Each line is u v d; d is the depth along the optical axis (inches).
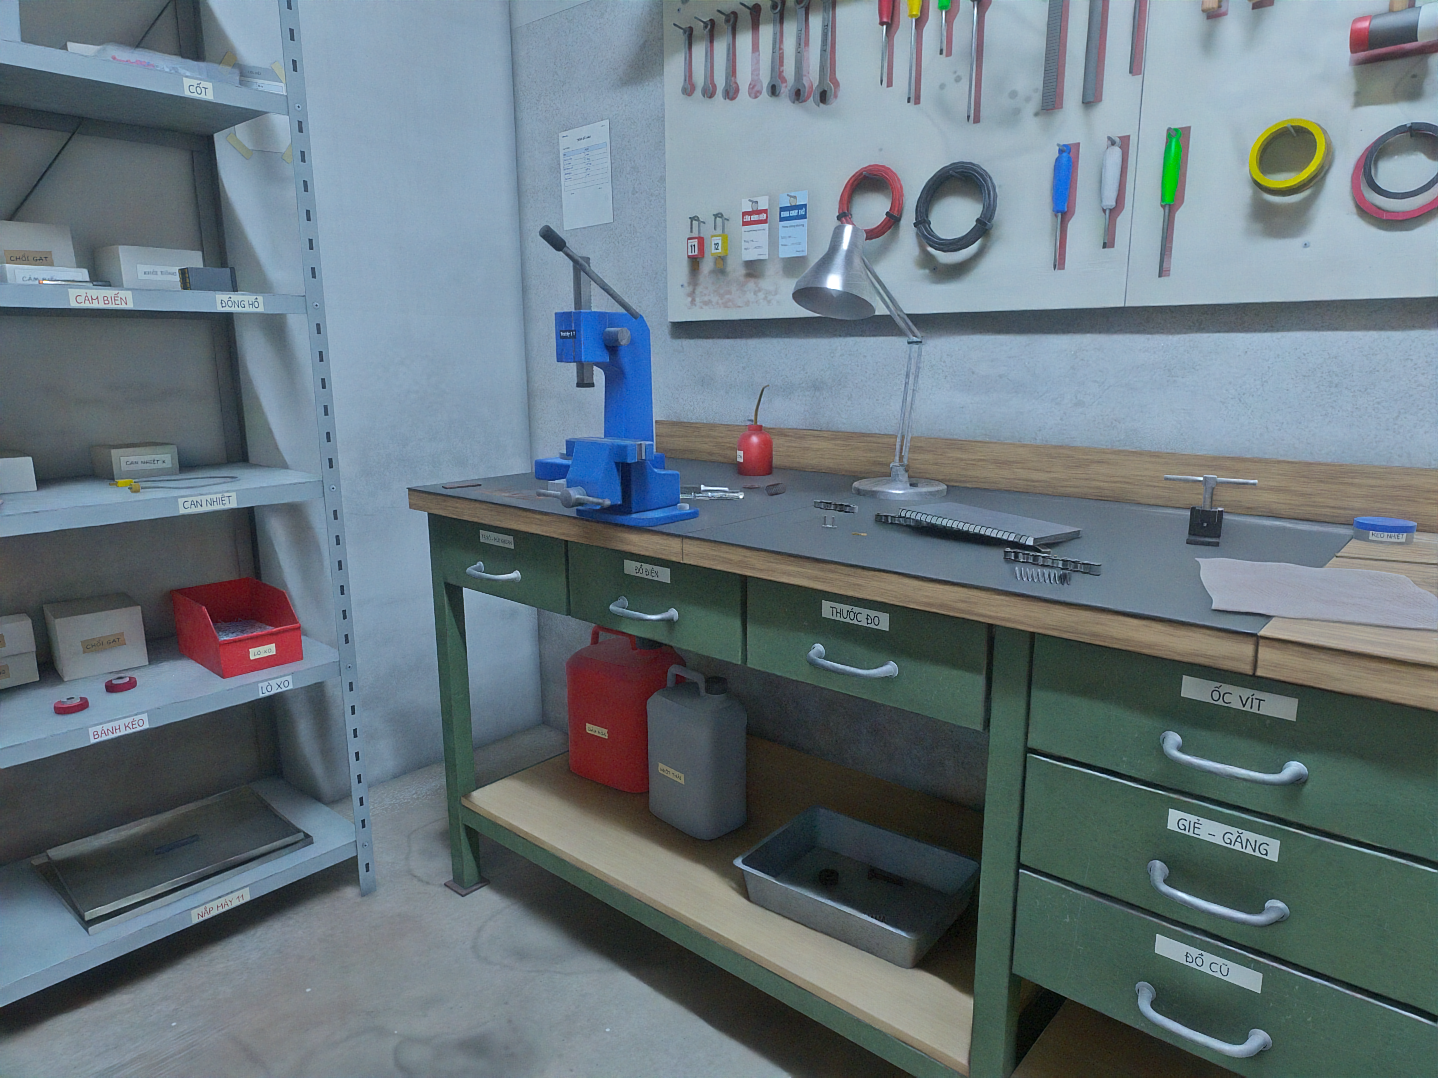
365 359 89.42
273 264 81.81
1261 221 54.61
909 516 51.65
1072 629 38.38
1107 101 59.06
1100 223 60.49
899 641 45.02
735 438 83.70
